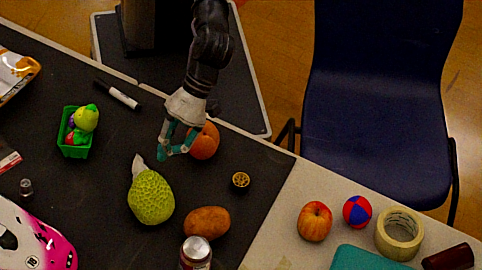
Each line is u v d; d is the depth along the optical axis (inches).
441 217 131.38
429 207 109.90
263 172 95.17
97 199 91.79
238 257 89.23
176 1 125.71
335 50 117.57
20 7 148.29
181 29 129.05
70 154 93.87
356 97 118.38
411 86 118.95
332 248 90.81
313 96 117.51
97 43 131.10
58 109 97.80
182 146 88.32
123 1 128.44
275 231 91.43
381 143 114.21
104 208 91.25
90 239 89.14
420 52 117.02
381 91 118.92
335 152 112.46
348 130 115.02
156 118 98.10
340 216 93.01
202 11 87.34
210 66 86.38
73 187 92.38
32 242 86.36
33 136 95.56
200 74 85.91
